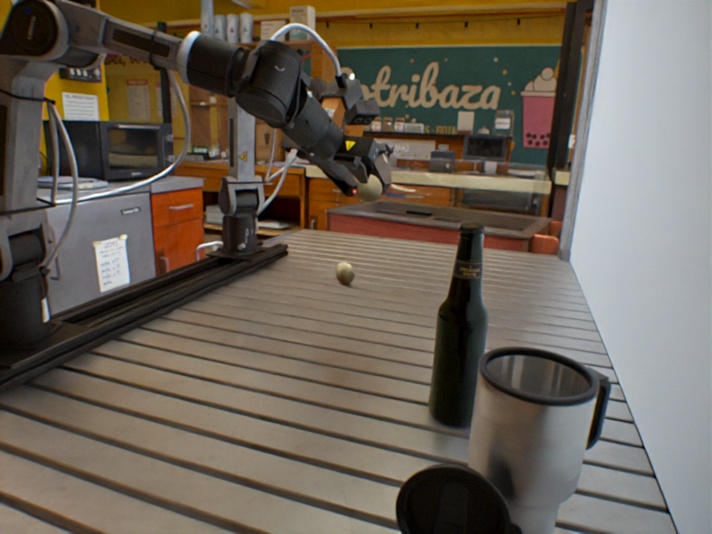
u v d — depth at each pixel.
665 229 0.544
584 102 1.260
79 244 1.725
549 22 4.269
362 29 4.837
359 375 0.656
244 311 0.873
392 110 4.945
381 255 1.326
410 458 0.488
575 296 1.039
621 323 0.690
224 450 0.488
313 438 0.515
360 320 0.852
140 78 5.876
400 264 1.240
